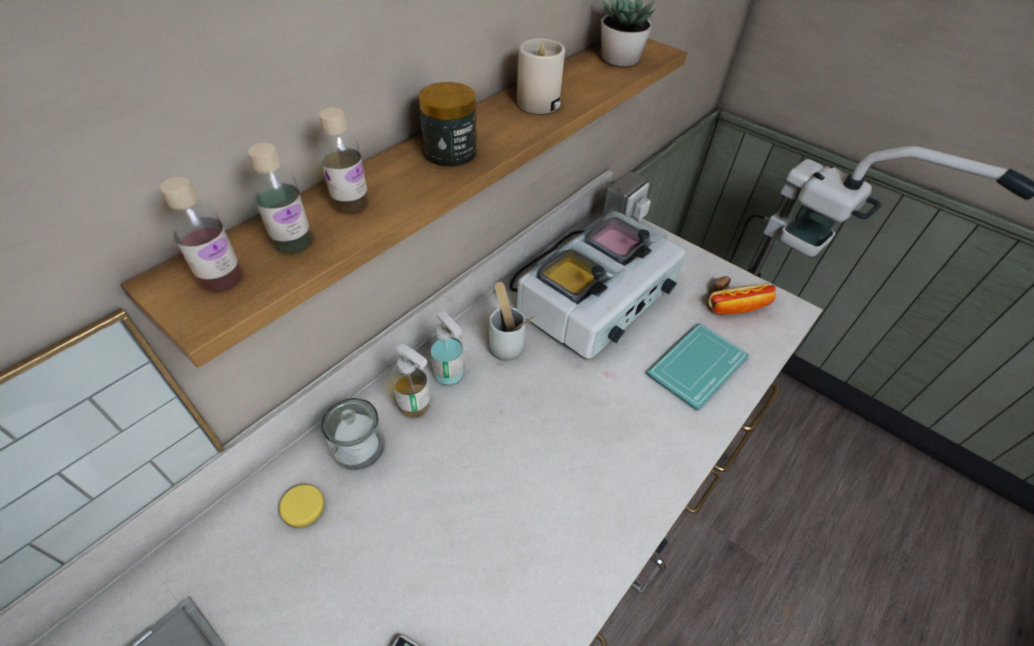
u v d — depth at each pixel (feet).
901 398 6.330
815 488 6.198
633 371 3.642
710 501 6.054
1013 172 3.604
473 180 2.507
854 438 6.638
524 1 2.855
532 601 2.703
